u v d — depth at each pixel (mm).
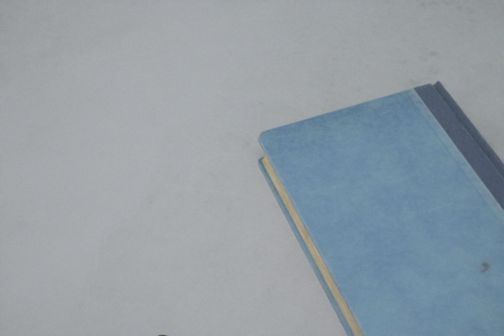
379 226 574
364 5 769
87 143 668
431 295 539
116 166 653
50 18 766
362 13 762
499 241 564
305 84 706
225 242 605
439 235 568
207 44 740
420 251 560
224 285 582
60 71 721
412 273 549
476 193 590
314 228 574
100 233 612
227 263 594
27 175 648
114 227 615
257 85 706
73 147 666
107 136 673
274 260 595
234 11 768
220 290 580
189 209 625
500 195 588
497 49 729
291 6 771
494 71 711
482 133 667
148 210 625
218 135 671
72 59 731
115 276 589
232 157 656
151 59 729
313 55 728
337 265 554
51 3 780
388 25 751
